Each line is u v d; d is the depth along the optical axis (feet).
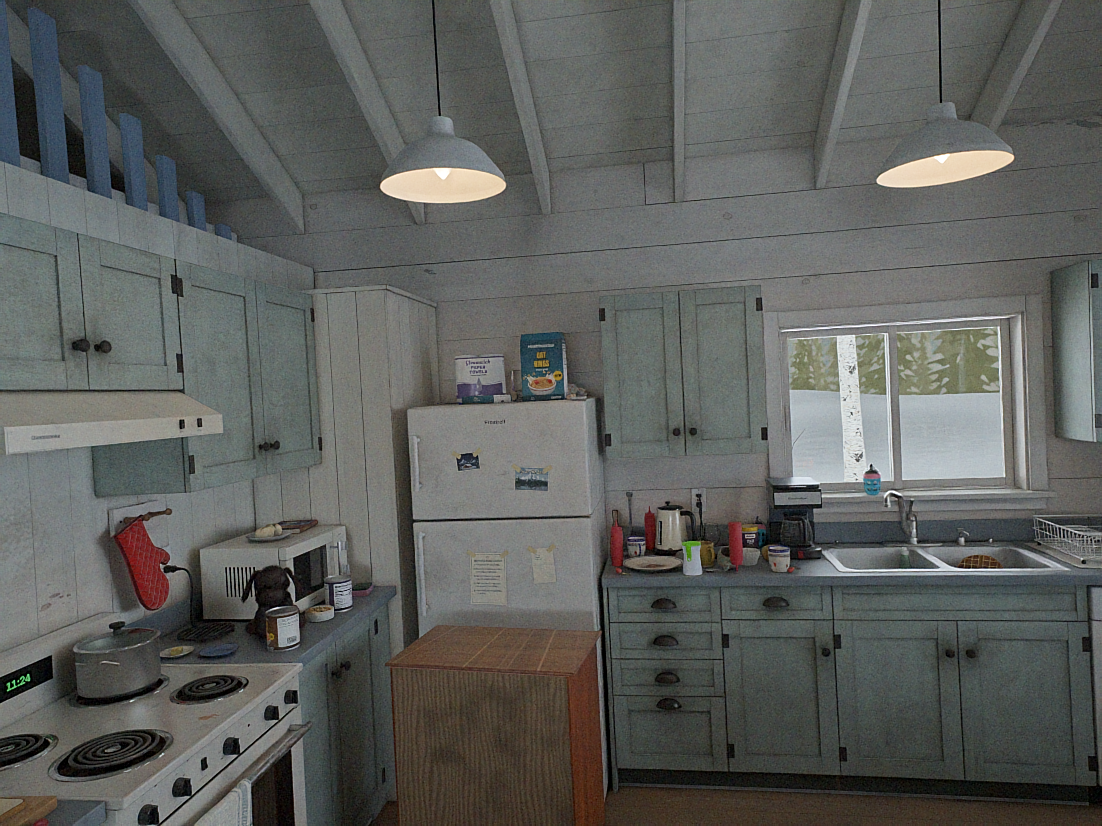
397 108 11.250
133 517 8.182
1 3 8.589
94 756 5.985
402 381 10.950
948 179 7.182
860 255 11.695
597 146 11.840
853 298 11.731
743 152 11.899
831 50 10.219
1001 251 11.404
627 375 11.258
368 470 10.537
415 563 10.331
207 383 8.110
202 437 7.980
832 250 11.752
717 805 10.142
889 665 9.977
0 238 5.670
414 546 10.327
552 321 12.435
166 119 11.580
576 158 12.082
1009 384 11.777
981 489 11.749
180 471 7.717
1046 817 9.628
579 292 12.355
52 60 9.238
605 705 10.765
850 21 9.363
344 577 9.526
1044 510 11.448
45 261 6.092
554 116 11.317
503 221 12.494
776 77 10.619
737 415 11.043
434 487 10.241
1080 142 11.214
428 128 6.340
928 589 9.847
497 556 10.141
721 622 10.316
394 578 10.537
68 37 10.342
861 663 10.028
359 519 10.582
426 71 10.643
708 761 10.344
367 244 12.854
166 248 9.185
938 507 11.610
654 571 10.504
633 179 12.176
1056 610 9.659
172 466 7.728
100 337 6.589
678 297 11.501
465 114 11.322
